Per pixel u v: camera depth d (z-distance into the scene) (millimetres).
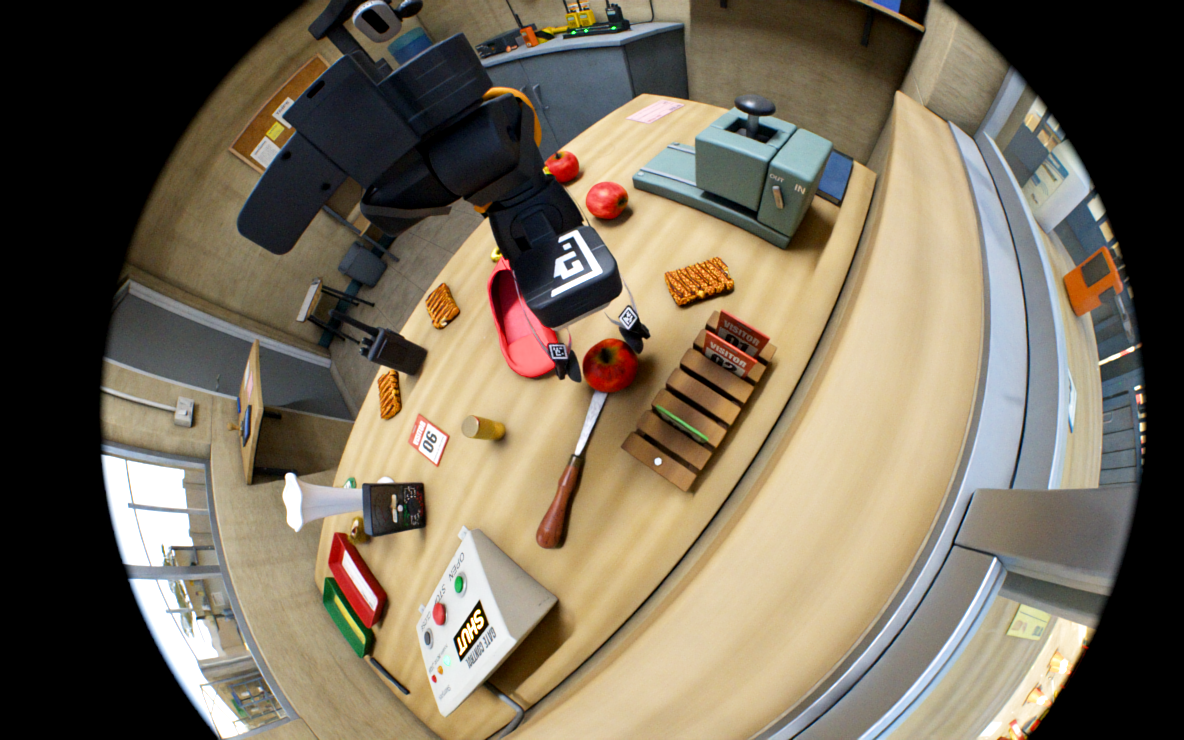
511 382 424
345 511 330
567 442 394
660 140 468
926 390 94
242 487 417
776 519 101
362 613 395
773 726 78
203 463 298
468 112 76
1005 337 76
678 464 326
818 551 95
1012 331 74
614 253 430
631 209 442
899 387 98
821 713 70
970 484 75
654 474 368
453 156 91
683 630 100
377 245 1421
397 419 462
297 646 262
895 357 100
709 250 404
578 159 494
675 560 345
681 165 409
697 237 411
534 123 114
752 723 82
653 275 412
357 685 316
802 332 360
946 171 100
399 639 394
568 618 353
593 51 522
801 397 314
